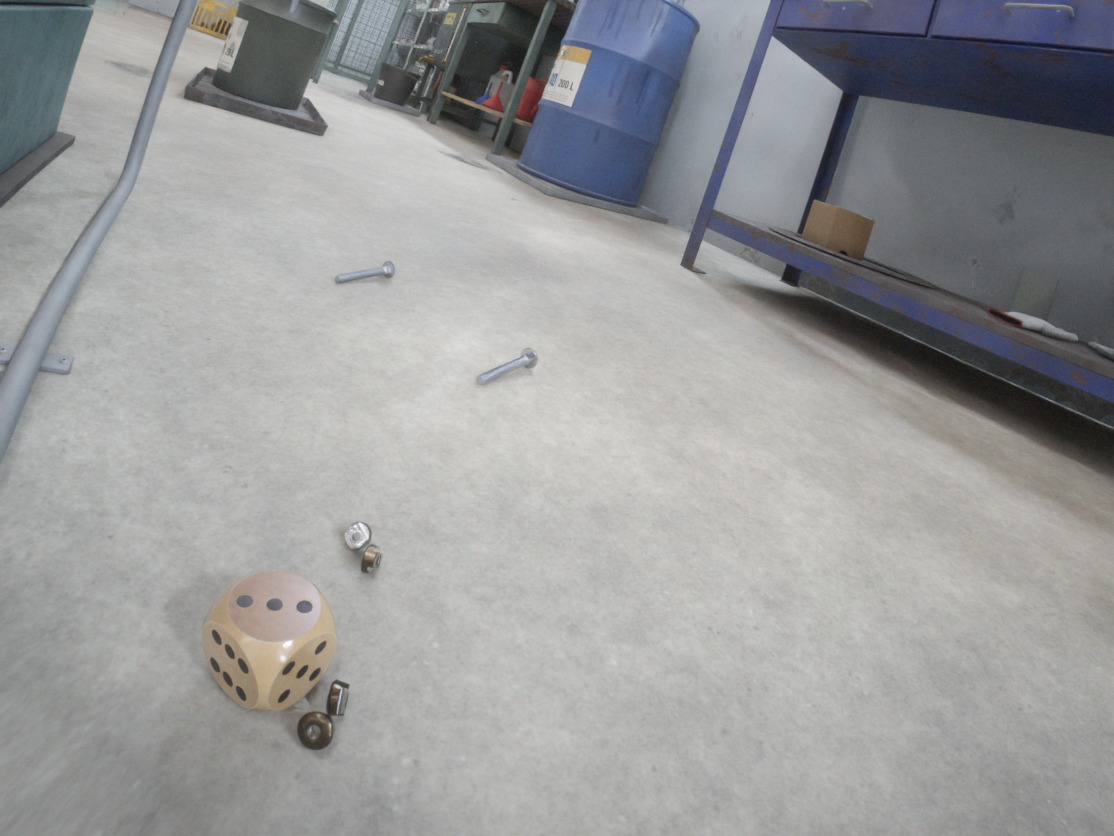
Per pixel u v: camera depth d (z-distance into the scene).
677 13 2.156
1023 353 0.838
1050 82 1.083
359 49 5.104
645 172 2.270
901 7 1.176
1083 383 0.763
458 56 3.206
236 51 1.435
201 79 1.468
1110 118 1.135
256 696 0.132
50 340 0.242
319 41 1.609
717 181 1.425
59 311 0.264
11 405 0.178
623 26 2.078
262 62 1.462
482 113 4.091
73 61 0.516
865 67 1.475
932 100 1.545
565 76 2.114
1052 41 0.930
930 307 0.968
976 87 1.294
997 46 1.019
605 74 2.066
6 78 0.327
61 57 0.466
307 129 1.333
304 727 0.136
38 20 0.364
